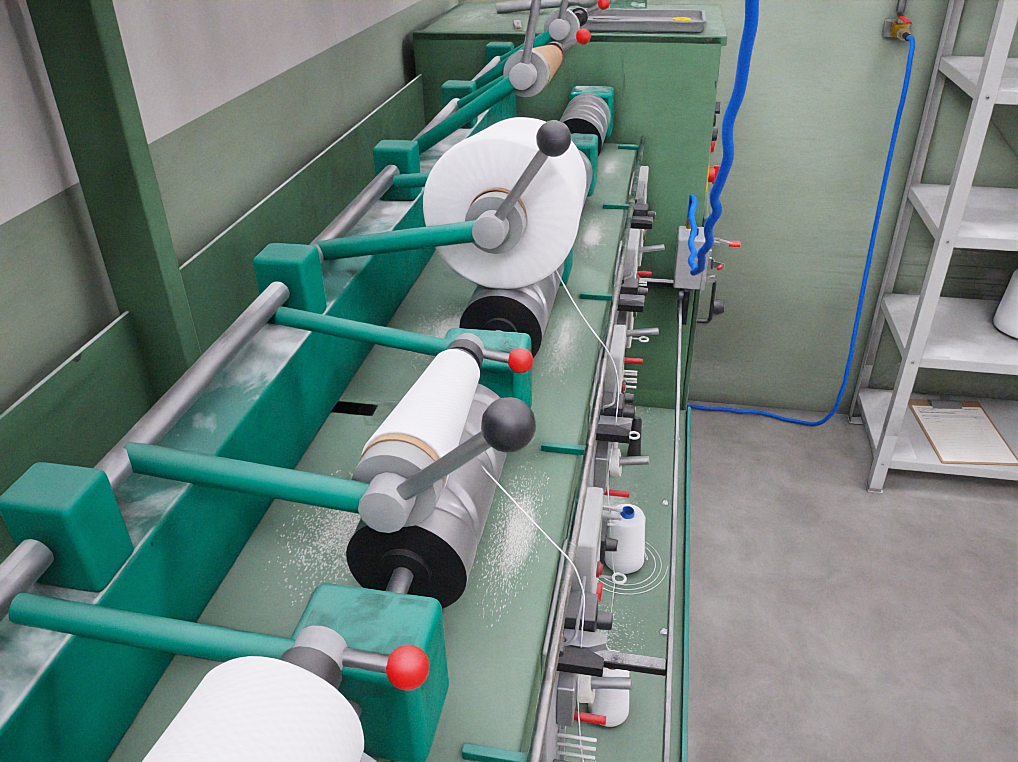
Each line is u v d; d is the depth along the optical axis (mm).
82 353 791
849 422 2612
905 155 2187
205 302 1006
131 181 771
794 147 2235
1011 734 1668
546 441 880
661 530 1753
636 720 1365
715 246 2436
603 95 1669
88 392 805
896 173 2218
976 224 1951
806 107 2173
